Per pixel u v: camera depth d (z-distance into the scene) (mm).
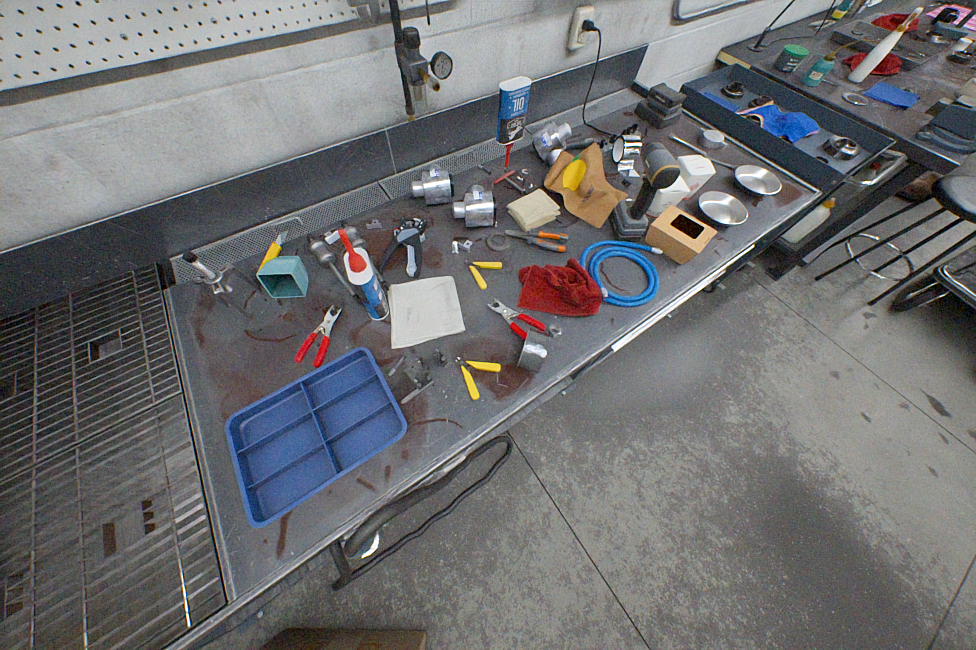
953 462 1531
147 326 803
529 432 1531
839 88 1559
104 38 580
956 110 1287
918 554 1342
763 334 1845
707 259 969
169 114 717
